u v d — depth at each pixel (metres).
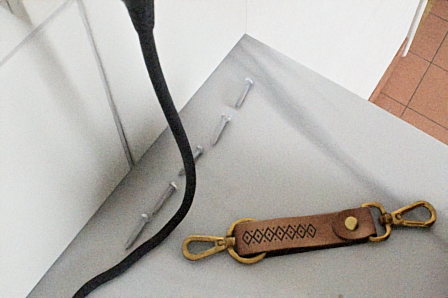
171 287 0.317
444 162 0.359
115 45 0.273
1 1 0.170
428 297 0.311
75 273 0.323
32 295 0.316
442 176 0.353
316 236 0.328
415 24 1.481
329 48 0.729
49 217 0.295
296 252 0.325
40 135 0.253
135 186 0.353
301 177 0.355
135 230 0.332
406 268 0.321
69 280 0.320
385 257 0.325
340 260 0.324
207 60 0.382
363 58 1.028
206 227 0.337
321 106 0.385
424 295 0.312
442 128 1.460
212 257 0.327
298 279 0.319
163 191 0.351
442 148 0.365
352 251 0.327
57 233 0.311
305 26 0.577
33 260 0.301
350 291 0.314
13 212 0.262
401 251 0.326
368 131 0.373
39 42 0.222
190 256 0.321
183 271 0.322
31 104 0.237
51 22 0.224
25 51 0.218
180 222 0.328
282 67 0.405
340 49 0.797
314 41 0.640
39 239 0.296
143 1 0.171
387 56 1.355
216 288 0.317
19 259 0.287
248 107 0.385
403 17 1.275
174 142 0.371
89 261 0.326
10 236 0.270
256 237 0.324
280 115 0.381
